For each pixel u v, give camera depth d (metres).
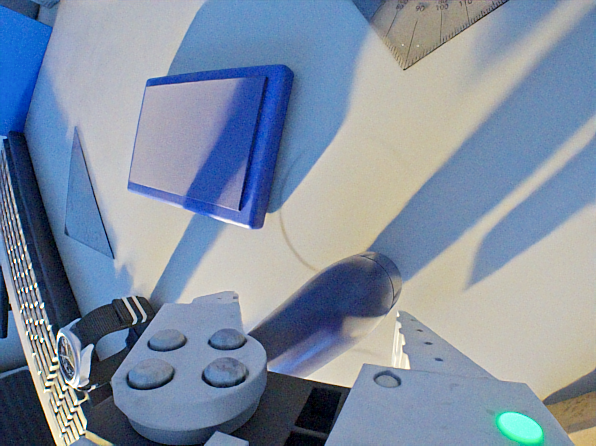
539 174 0.088
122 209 0.210
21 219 0.281
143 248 0.195
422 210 0.108
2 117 0.331
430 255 0.106
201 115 0.146
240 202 0.133
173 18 0.185
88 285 0.241
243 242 0.150
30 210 0.284
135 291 0.201
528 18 0.088
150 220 0.191
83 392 0.213
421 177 0.108
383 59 0.114
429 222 0.107
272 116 0.128
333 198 0.126
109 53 0.230
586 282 0.081
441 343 0.072
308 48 0.132
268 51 0.143
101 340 0.231
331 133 0.126
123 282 0.209
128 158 0.206
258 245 0.145
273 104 0.127
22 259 0.284
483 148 0.097
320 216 0.129
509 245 0.093
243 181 0.132
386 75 0.114
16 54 0.304
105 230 0.222
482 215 0.097
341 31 0.123
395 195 0.113
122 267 0.210
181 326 0.052
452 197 0.102
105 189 0.224
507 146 0.093
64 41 0.291
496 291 0.095
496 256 0.095
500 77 0.093
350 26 0.121
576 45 0.081
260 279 0.144
